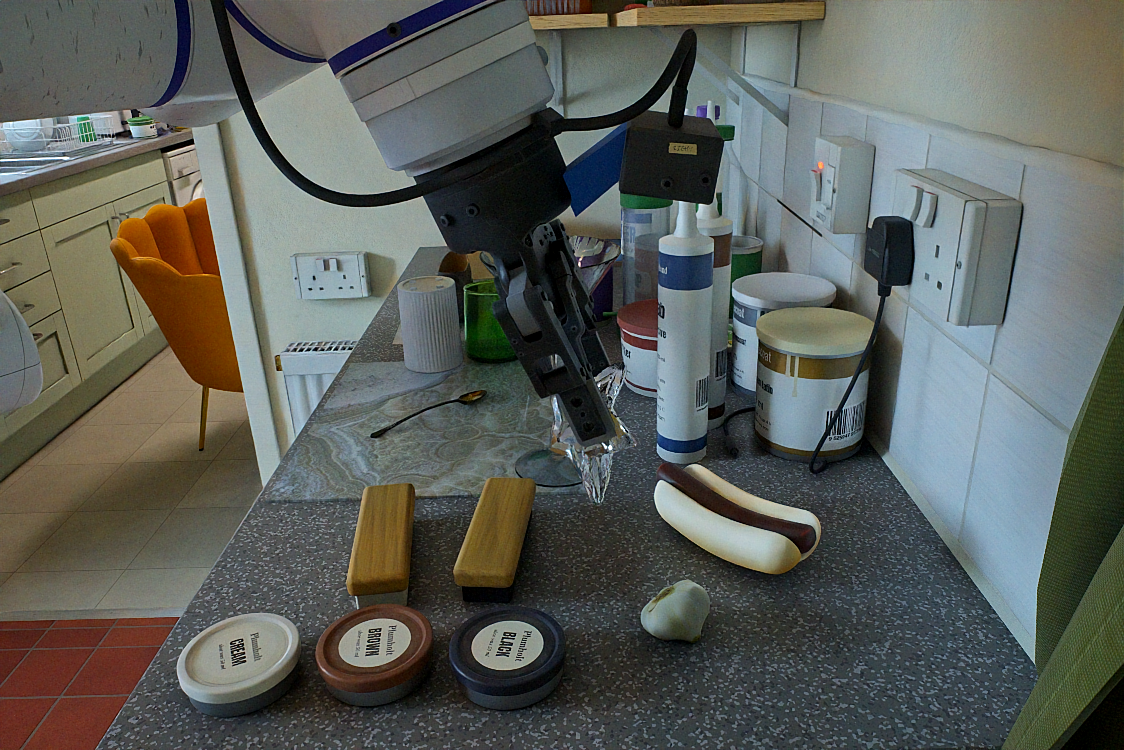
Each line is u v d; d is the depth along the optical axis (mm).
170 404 3228
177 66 400
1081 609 235
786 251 1143
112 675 1850
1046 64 523
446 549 679
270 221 1624
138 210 3517
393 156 401
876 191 803
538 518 718
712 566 646
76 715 1743
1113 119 461
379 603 607
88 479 2692
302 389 1656
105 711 1750
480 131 381
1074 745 244
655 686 531
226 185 1581
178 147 3905
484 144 390
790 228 1118
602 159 414
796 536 601
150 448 2883
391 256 1652
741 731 494
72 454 2861
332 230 1631
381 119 390
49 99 365
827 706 510
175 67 399
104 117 3498
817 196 867
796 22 1055
